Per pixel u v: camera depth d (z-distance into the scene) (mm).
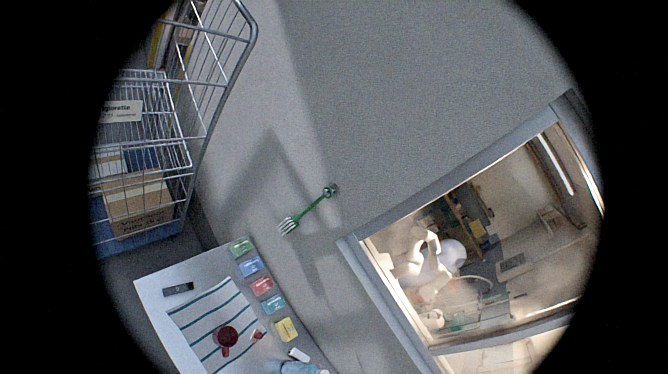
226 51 854
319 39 578
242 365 679
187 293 694
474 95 405
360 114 566
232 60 837
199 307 698
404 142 519
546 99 324
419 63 451
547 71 308
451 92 431
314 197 723
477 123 417
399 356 675
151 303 583
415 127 495
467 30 373
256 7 694
